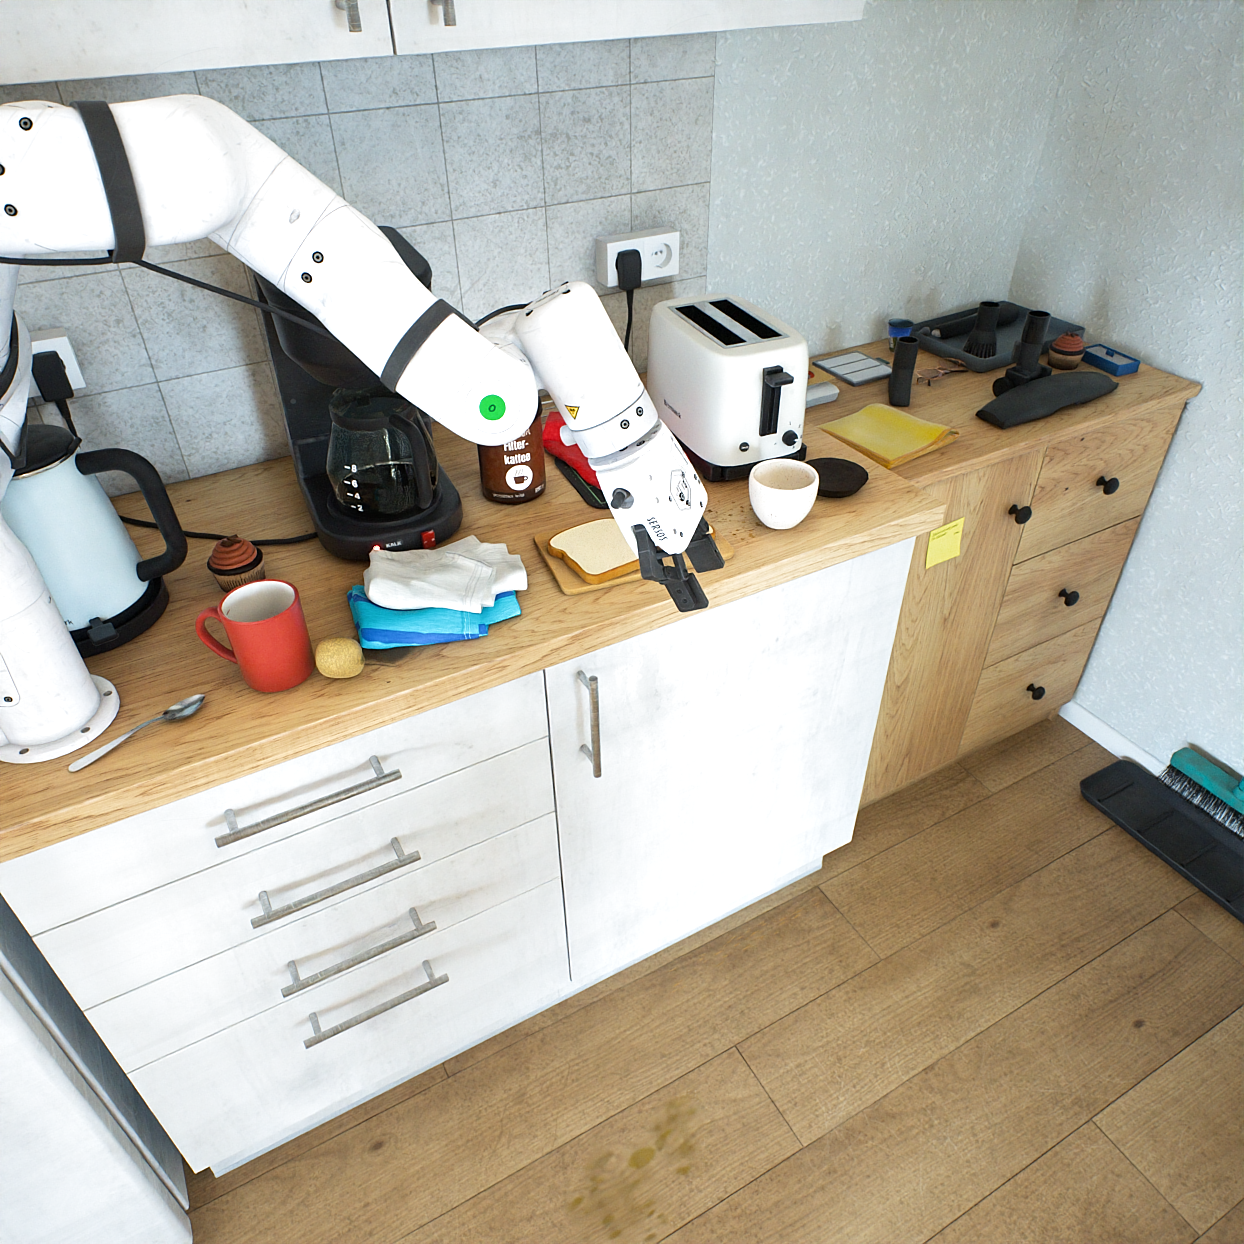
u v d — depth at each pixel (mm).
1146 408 1642
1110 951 1734
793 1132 1486
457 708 1079
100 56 804
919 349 1849
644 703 1241
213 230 623
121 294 1188
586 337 743
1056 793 2046
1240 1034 1603
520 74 1282
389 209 1292
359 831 1107
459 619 1047
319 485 1247
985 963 1718
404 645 1026
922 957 1730
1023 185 1865
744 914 1810
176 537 1040
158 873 994
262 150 659
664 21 1022
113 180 577
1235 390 1657
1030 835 1954
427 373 689
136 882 986
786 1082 1549
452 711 1078
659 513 807
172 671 1008
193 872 1017
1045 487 1640
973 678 1884
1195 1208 1390
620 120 1385
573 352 745
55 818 852
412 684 985
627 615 1079
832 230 1693
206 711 956
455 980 1367
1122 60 1653
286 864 1078
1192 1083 1537
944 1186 1419
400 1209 1405
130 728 937
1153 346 1765
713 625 1225
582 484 1321
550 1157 1461
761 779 1485
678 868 1506
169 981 1086
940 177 1751
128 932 1017
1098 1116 1498
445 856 1209
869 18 1504
